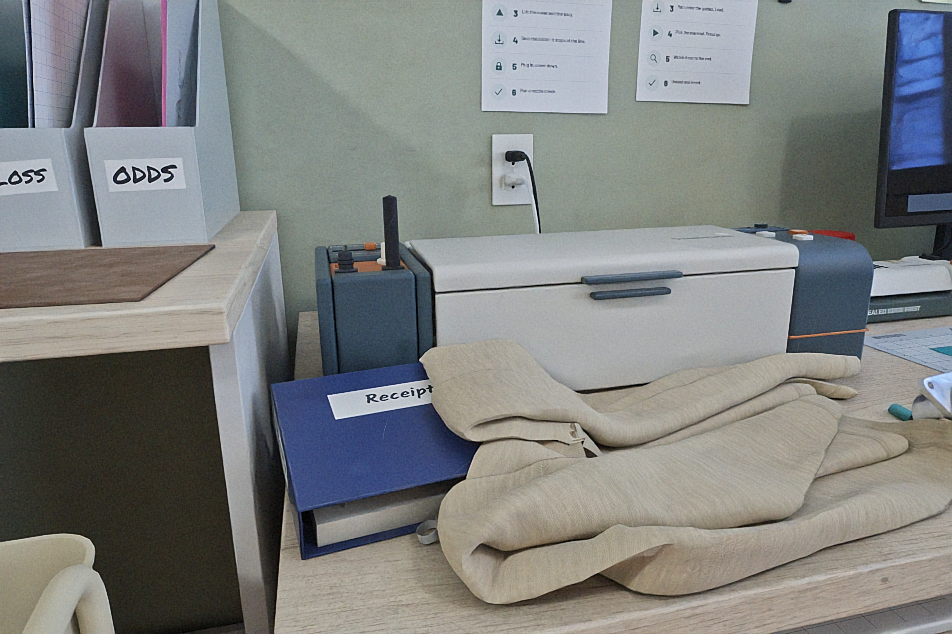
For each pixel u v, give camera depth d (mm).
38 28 603
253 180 972
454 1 978
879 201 999
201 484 1068
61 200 621
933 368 726
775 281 653
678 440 527
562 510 377
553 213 1101
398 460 439
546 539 380
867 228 1267
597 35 1043
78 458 1010
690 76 1098
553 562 363
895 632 458
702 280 632
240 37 920
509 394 455
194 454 1053
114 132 618
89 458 1014
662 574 360
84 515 1034
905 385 680
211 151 735
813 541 392
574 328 611
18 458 988
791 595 384
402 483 418
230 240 674
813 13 1126
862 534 415
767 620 384
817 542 395
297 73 950
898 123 978
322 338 557
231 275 493
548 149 1071
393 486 415
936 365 735
